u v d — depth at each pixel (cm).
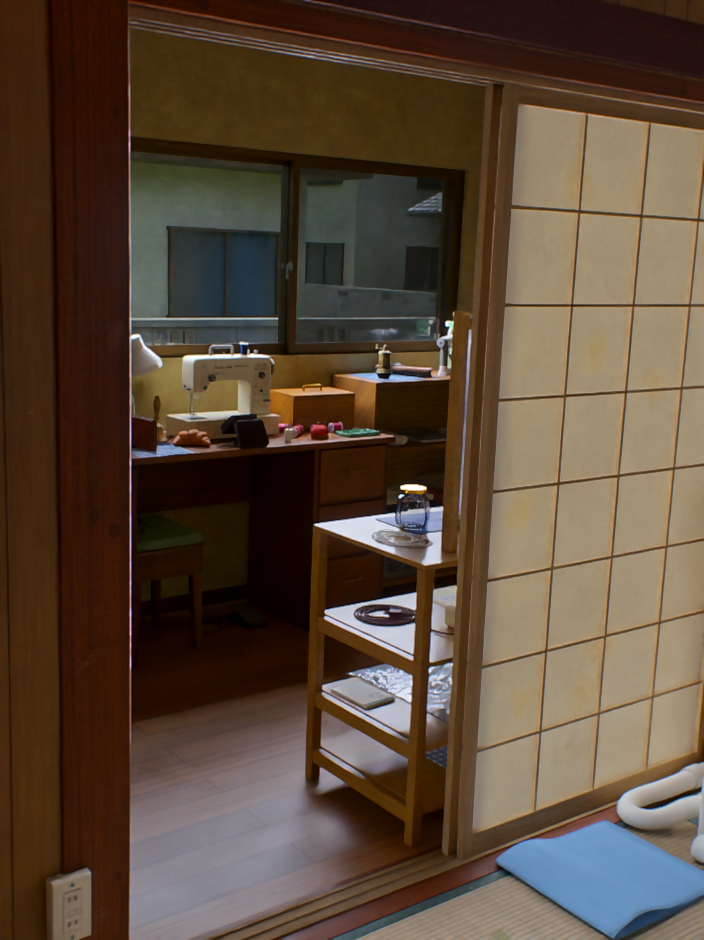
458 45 220.2
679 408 288.1
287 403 432.7
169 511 434.9
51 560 188.6
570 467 269.4
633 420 280.2
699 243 283.1
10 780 191.4
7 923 195.9
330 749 304.8
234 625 429.6
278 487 433.3
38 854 197.1
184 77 407.2
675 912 251.6
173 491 427.5
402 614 298.1
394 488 486.8
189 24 188.8
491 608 261.6
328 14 201.6
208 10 187.8
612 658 292.1
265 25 194.5
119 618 197.3
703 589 310.8
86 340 184.6
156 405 396.0
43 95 174.4
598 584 283.4
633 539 288.6
